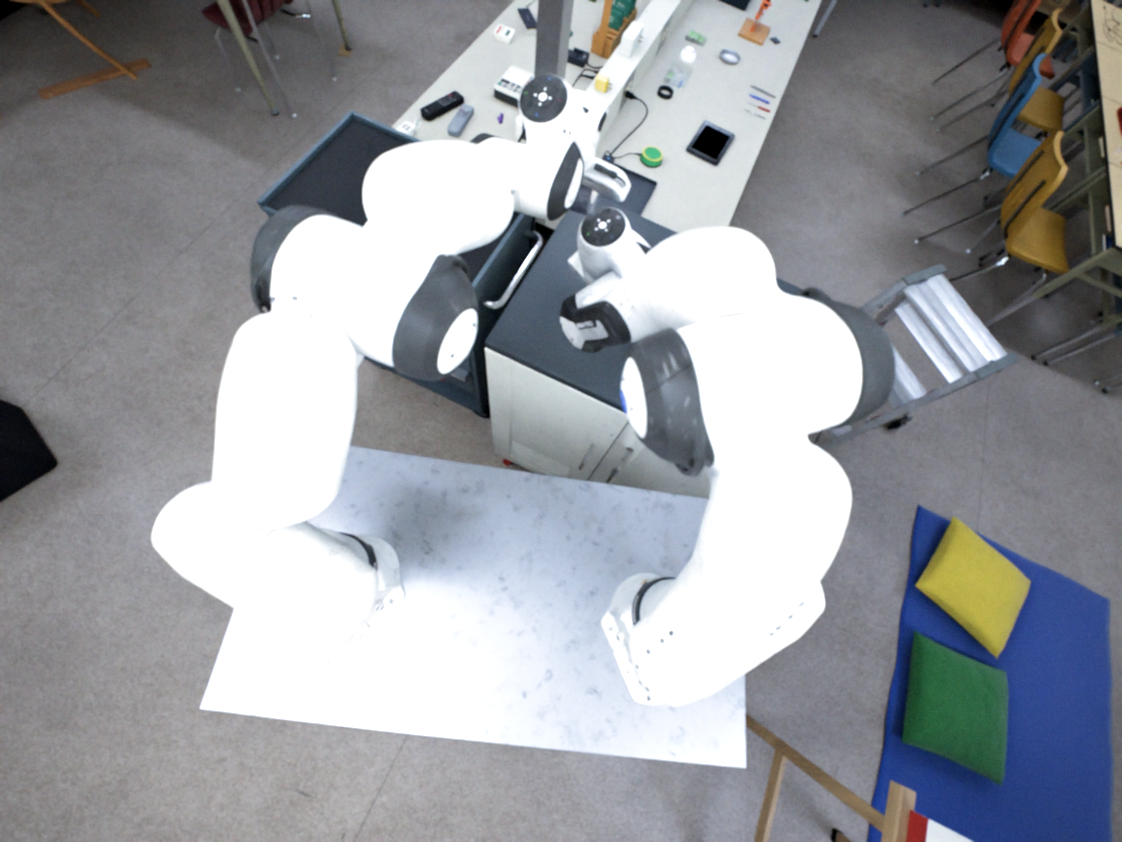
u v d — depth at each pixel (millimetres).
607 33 1769
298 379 353
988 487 2203
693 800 1595
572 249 1136
